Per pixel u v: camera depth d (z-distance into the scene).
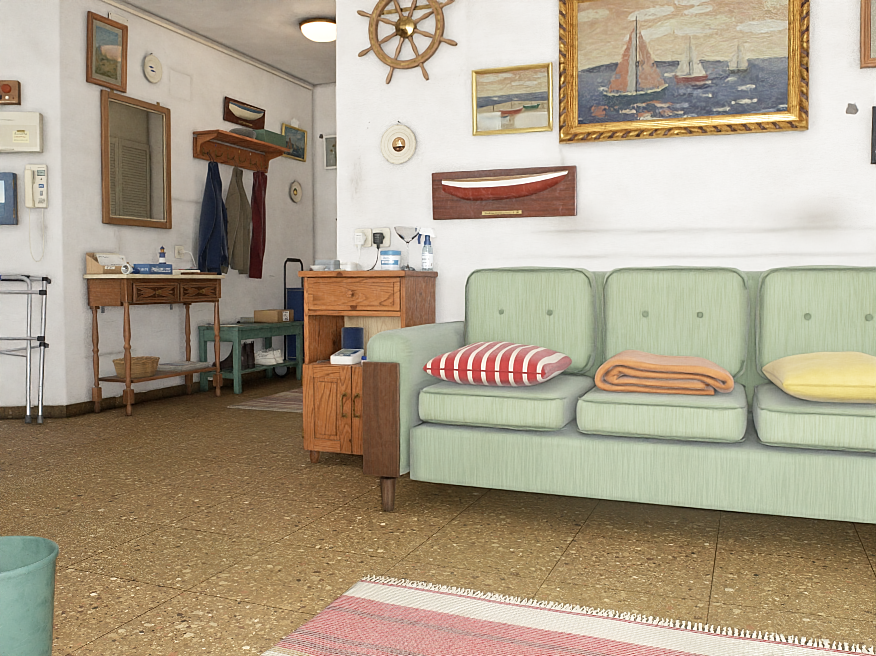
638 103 3.046
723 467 2.189
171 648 1.613
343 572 2.054
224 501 2.716
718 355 2.624
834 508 2.089
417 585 1.966
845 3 2.769
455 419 2.491
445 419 2.506
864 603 1.827
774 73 2.860
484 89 3.265
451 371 2.506
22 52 4.229
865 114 2.768
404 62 3.376
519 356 2.452
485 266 3.321
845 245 2.817
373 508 2.640
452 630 1.698
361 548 2.241
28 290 4.181
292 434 3.919
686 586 1.950
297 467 3.222
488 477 2.446
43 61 4.252
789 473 2.126
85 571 2.041
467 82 3.305
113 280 4.410
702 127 2.938
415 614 1.781
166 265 4.808
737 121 2.900
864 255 2.795
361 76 3.483
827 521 2.468
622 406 2.298
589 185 3.144
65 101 4.316
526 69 3.188
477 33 3.277
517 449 2.407
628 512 2.588
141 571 2.047
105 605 1.826
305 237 6.732
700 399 2.260
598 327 2.945
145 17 4.856
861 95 2.769
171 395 5.185
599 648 1.609
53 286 4.331
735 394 2.377
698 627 1.714
